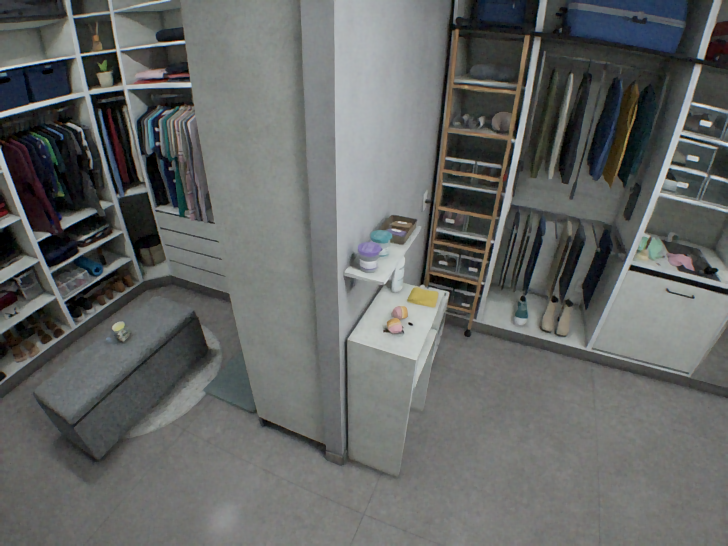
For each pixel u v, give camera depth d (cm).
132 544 164.2
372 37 114.2
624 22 167.9
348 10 96.0
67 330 275.8
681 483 190.0
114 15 221.9
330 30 92.9
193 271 329.0
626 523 174.7
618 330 253.6
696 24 159.0
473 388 255.3
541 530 175.7
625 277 233.1
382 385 165.3
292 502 189.1
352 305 159.2
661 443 213.6
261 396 207.7
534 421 232.2
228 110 120.3
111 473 194.5
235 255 155.6
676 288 221.7
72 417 177.0
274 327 170.1
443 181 253.4
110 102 300.6
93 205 273.2
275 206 133.9
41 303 250.9
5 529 159.4
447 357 279.7
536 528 176.8
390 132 152.0
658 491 187.6
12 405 225.4
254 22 101.0
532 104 253.1
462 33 219.6
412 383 157.2
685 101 170.0
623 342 256.5
